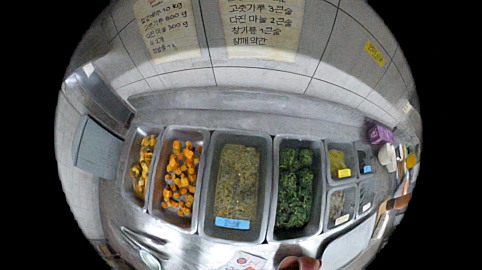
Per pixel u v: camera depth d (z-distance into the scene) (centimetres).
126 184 27.3
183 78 28.0
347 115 28.4
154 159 30.3
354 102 24.6
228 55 21.4
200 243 20.2
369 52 8.3
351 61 14.0
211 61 23.1
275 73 24.5
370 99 19.9
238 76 26.9
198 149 35.3
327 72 19.9
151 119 37.5
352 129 32.6
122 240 12.7
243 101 32.3
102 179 95.7
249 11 11.9
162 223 21.8
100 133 70.5
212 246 20.0
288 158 33.4
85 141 43.3
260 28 14.9
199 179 28.0
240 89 28.9
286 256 17.1
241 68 24.6
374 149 27.5
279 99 29.5
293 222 25.1
